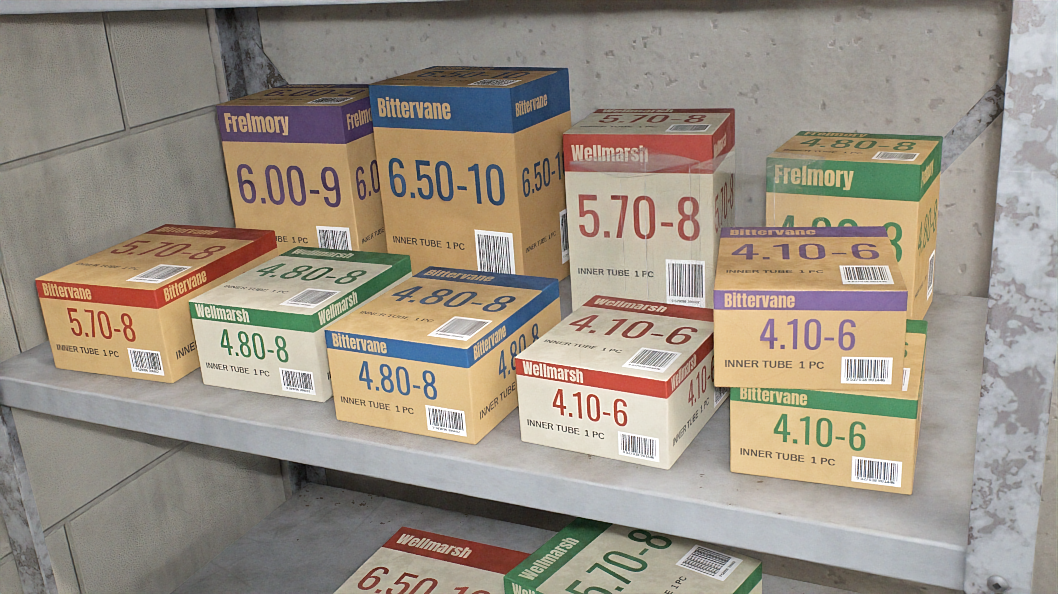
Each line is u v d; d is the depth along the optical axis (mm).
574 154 1004
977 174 1033
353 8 1271
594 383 767
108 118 1237
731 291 696
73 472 1238
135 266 1005
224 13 1288
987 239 1049
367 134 1164
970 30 993
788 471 736
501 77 1084
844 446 715
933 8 1000
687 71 1122
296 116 1138
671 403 751
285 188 1176
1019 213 566
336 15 1284
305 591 1271
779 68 1080
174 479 1387
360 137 1151
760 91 1096
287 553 1350
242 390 943
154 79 1295
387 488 1512
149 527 1355
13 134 1126
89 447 1256
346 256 1023
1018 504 620
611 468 770
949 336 948
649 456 765
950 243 1065
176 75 1326
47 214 1174
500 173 1059
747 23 1078
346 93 1185
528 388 797
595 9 1142
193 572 1436
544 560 965
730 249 772
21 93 1130
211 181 1398
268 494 1564
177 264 1002
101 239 1244
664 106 1146
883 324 683
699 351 791
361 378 847
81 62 1196
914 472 736
